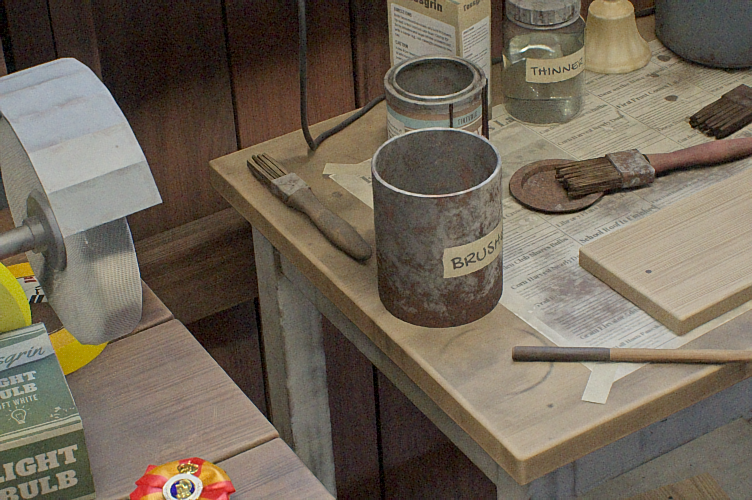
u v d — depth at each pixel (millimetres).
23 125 971
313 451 1775
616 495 2036
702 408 1402
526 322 1392
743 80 1689
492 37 1881
